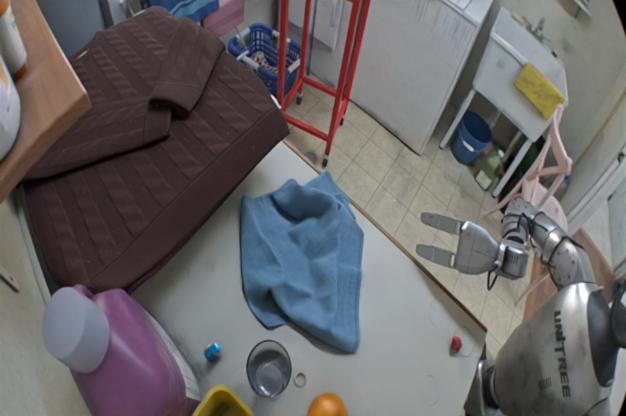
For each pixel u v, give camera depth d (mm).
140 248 437
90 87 595
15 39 220
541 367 425
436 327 565
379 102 2013
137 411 268
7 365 198
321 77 2234
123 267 415
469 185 1981
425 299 590
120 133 518
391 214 1785
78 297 235
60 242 415
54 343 211
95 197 469
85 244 423
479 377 654
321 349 526
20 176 210
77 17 700
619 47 1056
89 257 410
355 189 1837
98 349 246
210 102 599
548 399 391
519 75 1363
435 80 1629
